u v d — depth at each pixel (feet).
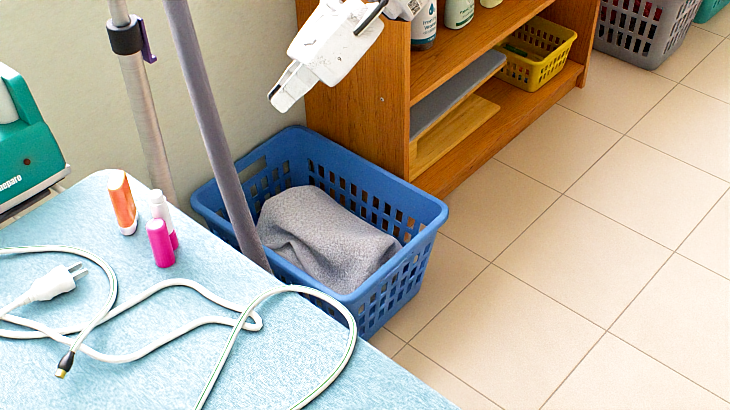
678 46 8.449
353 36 2.429
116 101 5.208
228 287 2.697
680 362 5.837
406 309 6.221
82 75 4.932
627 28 8.057
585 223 6.798
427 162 6.907
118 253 2.812
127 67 3.857
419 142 7.087
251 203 6.442
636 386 5.708
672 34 7.984
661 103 7.870
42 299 2.647
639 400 5.631
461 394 5.696
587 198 7.001
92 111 5.104
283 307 2.634
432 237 5.902
